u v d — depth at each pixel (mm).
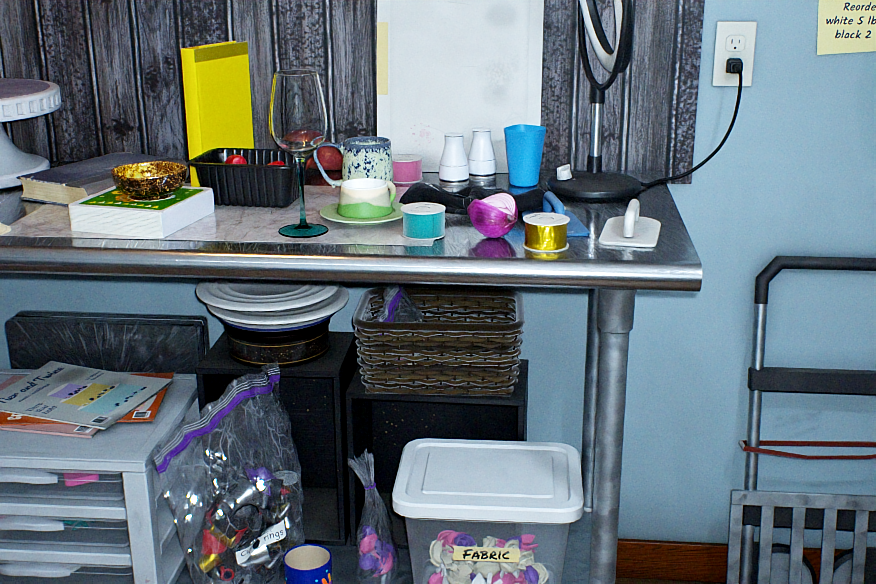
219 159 1834
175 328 2060
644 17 1942
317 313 1880
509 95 1961
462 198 1776
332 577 1833
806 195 2020
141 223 1585
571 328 2152
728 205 2041
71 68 2077
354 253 1512
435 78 1969
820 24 1918
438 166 1995
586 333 2152
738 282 2088
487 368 1883
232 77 1915
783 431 2179
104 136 2114
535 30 1938
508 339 1856
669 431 2203
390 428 2147
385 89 1981
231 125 1930
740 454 2204
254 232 1612
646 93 1985
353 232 1609
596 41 1843
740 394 2162
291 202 1759
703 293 2102
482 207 1546
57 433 1821
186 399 1949
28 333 2095
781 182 2017
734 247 2066
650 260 1474
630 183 1828
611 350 1569
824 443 2105
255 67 2041
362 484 2069
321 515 2113
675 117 1994
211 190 1710
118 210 1589
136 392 1950
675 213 1710
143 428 1845
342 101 2043
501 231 1556
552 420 2221
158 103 2080
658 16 1939
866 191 2007
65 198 1764
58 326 2083
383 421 2144
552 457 1848
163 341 2071
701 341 2134
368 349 1882
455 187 1885
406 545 2016
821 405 2153
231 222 1666
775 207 2033
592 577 1703
